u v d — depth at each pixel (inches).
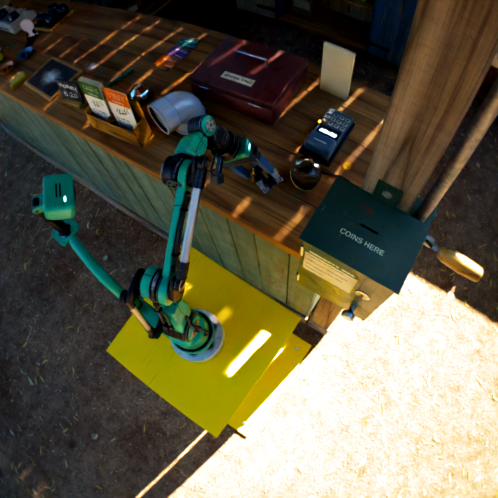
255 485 60.20
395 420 63.03
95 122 44.69
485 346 66.52
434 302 71.01
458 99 13.96
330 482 59.47
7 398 67.64
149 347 40.18
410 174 20.27
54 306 75.36
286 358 68.65
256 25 105.43
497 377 63.75
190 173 23.81
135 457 63.00
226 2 104.05
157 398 67.47
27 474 60.92
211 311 41.36
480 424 60.53
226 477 61.09
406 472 58.80
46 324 73.92
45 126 61.62
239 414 65.18
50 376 69.56
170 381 38.66
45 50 55.68
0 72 54.19
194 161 22.84
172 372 39.03
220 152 29.18
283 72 43.15
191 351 35.92
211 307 41.53
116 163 54.47
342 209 23.94
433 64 13.30
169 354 39.79
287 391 66.83
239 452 62.86
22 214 85.02
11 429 64.92
